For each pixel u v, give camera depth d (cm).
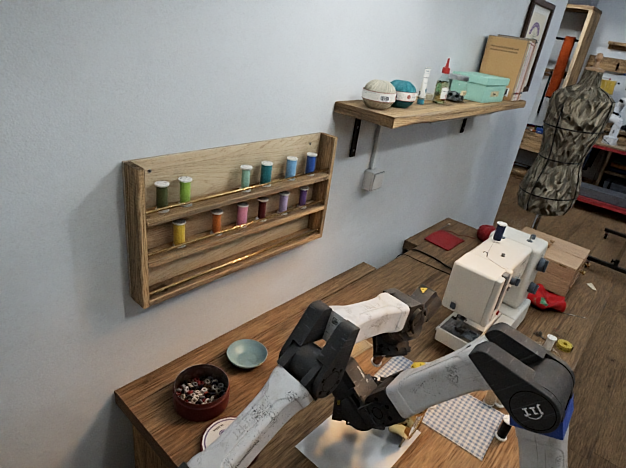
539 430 53.3
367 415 71.9
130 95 75.4
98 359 91.8
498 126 223.1
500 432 98.3
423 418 101.6
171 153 86.0
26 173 67.7
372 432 96.5
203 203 90.7
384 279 156.1
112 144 76.3
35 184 69.4
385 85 111.2
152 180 84.0
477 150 213.4
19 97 63.1
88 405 94.4
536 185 202.4
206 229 99.3
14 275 72.3
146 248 82.8
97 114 72.4
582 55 514.5
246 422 64.7
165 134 83.4
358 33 113.9
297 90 105.3
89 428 97.1
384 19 119.8
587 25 482.3
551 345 127.5
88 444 98.6
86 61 68.0
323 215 123.4
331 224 139.8
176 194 89.4
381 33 121.2
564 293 157.6
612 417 211.2
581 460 186.3
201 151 89.9
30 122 65.5
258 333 121.6
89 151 73.8
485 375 56.1
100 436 100.5
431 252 180.1
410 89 117.9
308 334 69.7
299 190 119.2
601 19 510.8
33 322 77.9
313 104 111.5
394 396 68.6
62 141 69.9
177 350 108.9
